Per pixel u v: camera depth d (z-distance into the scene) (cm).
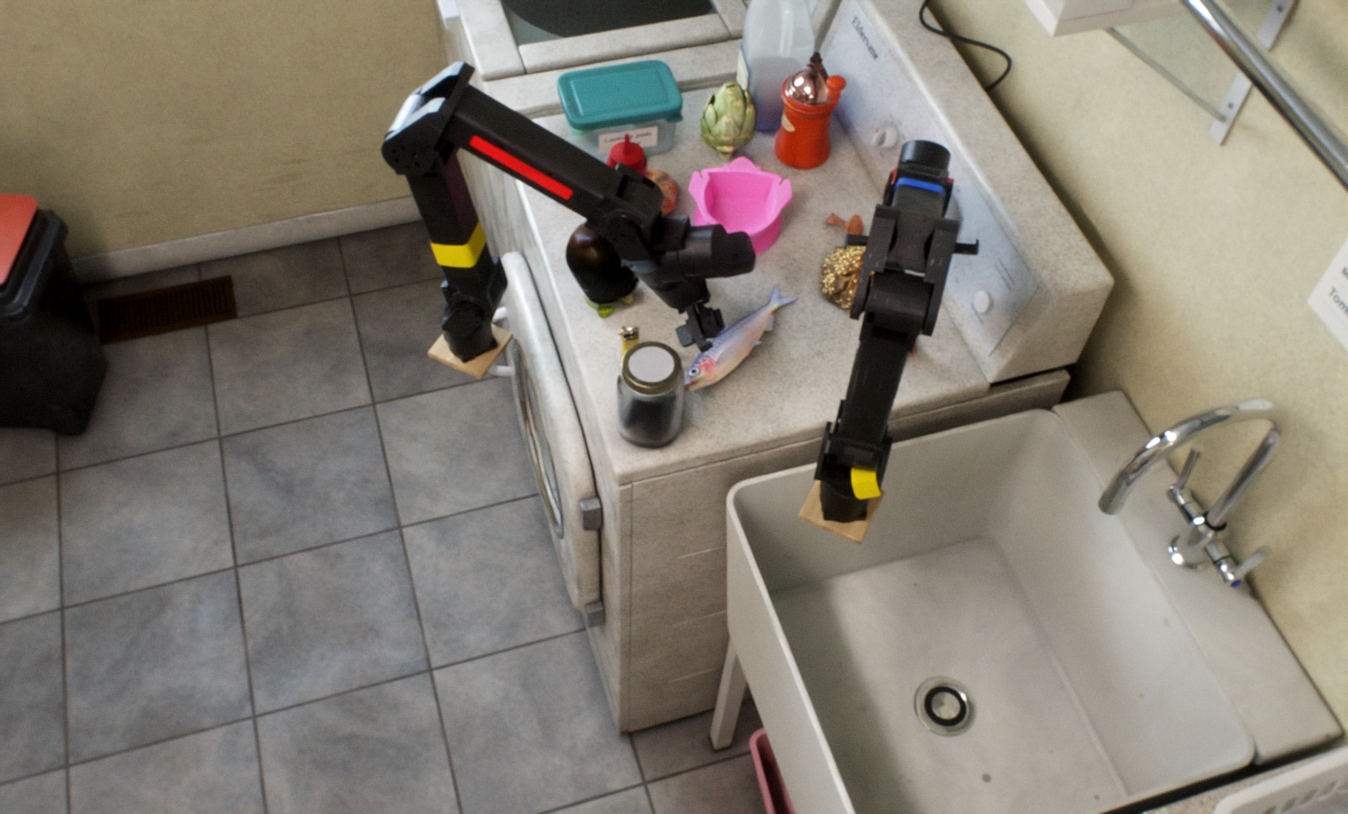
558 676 239.0
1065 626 179.3
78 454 264.6
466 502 261.1
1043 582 182.9
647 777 228.0
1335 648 145.1
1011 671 182.3
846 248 163.8
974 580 191.0
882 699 179.0
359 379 279.0
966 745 175.4
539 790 225.9
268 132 275.5
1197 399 159.8
